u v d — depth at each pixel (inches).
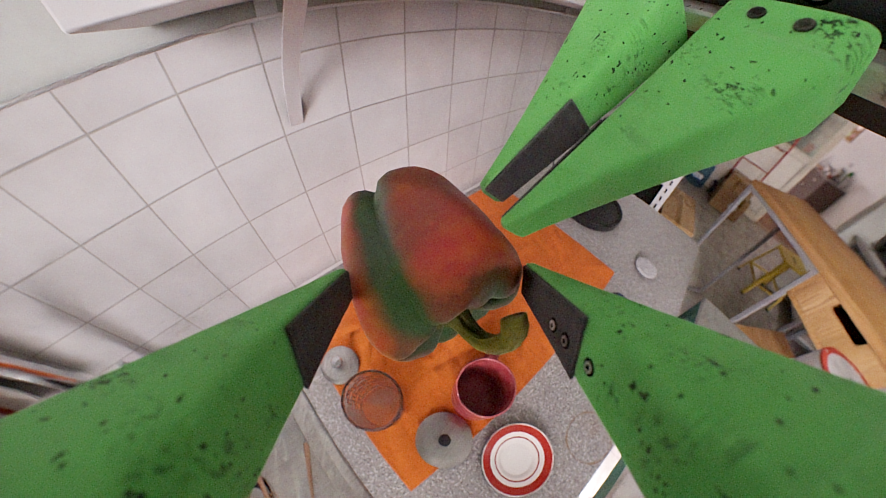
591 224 24.97
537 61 21.34
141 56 5.52
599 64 2.83
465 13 13.69
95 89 4.97
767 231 86.56
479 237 3.56
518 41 18.16
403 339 3.66
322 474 16.05
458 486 11.98
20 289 5.30
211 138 9.27
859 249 36.75
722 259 72.13
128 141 6.64
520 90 22.69
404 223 3.75
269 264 16.14
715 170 96.71
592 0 2.97
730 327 17.62
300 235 16.73
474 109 20.51
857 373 6.88
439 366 16.62
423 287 3.38
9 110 3.42
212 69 7.61
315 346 2.58
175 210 9.64
